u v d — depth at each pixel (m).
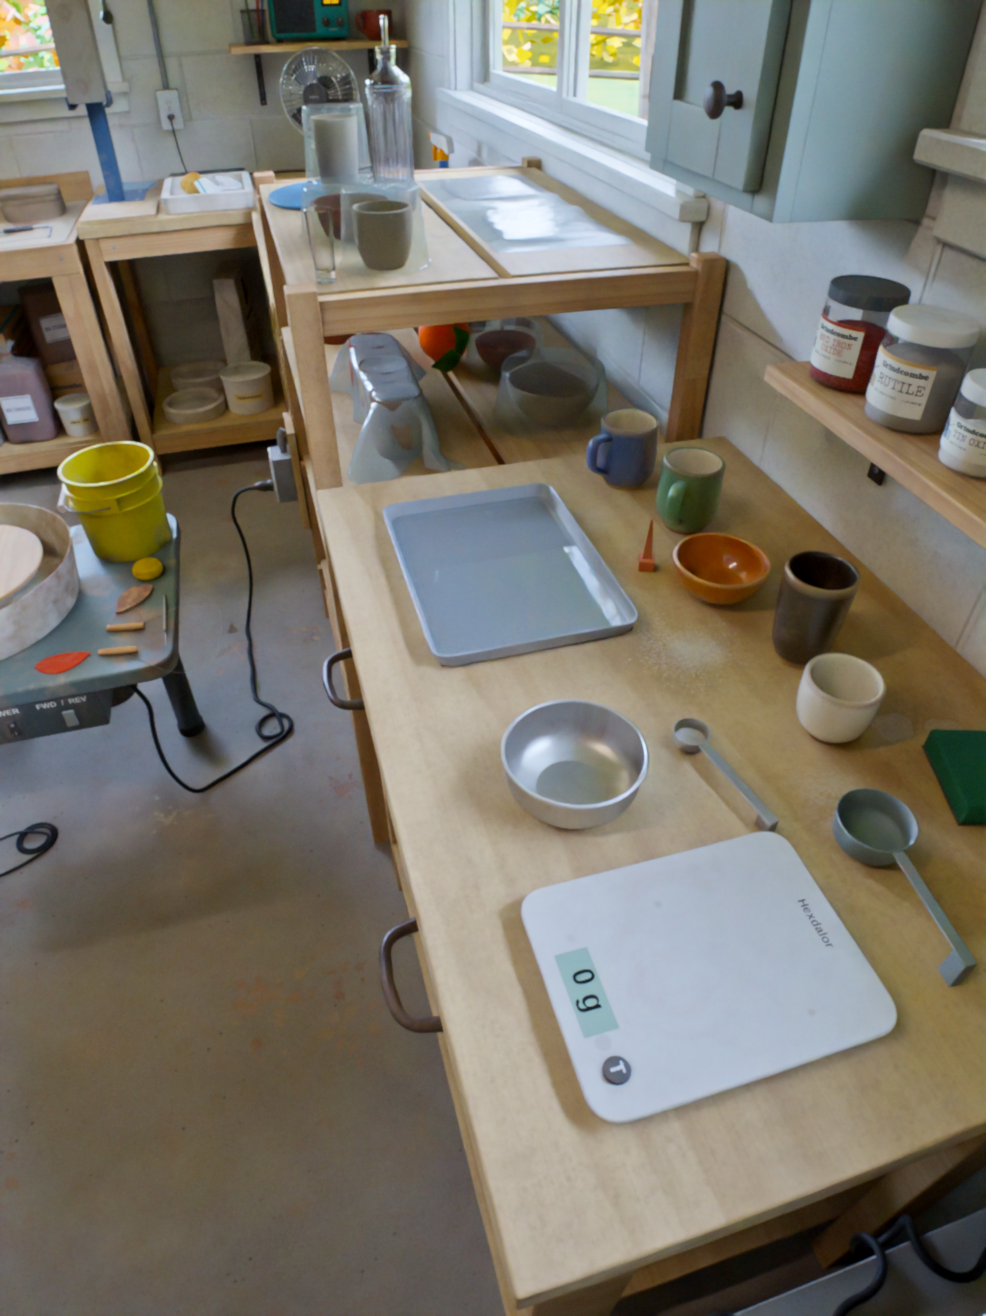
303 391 1.038
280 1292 1.094
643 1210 0.451
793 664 0.797
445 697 0.772
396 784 0.691
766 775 0.699
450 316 1.036
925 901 0.569
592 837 0.650
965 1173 0.860
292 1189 1.196
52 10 2.051
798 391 0.811
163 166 2.784
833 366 0.786
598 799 0.675
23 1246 1.125
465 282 1.048
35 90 2.502
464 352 1.544
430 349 1.513
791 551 0.960
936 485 0.660
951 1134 0.479
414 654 0.818
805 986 0.535
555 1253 0.435
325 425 1.076
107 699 1.523
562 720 0.711
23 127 2.589
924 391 0.697
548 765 0.703
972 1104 0.491
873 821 0.655
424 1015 1.406
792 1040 0.508
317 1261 1.124
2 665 1.451
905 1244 0.775
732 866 0.608
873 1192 0.951
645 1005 0.526
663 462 0.947
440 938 0.583
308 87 2.431
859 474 0.924
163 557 1.711
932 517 0.827
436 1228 1.158
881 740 0.729
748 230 1.036
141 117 2.671
